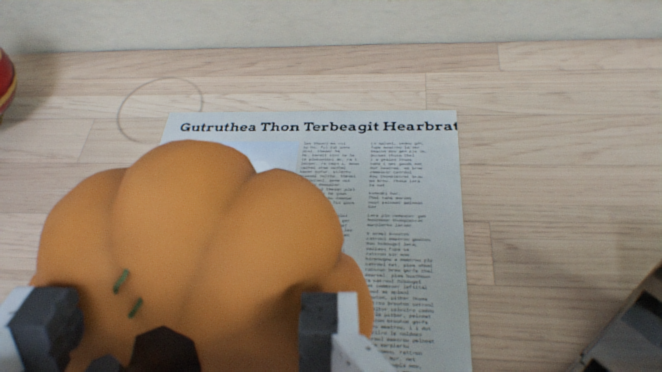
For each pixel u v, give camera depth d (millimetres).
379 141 377
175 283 147
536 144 363
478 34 421
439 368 289
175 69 440
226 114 406
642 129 361
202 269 147
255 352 149
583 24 406
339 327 132
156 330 151
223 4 417
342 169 367
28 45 469
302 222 156
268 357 150
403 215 343
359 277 174
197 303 148
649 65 391
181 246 146
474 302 308
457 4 400
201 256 146
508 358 289
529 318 300
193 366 151
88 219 154
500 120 377
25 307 137
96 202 158
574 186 343
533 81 394
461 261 322
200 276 147
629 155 351
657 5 387
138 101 424
